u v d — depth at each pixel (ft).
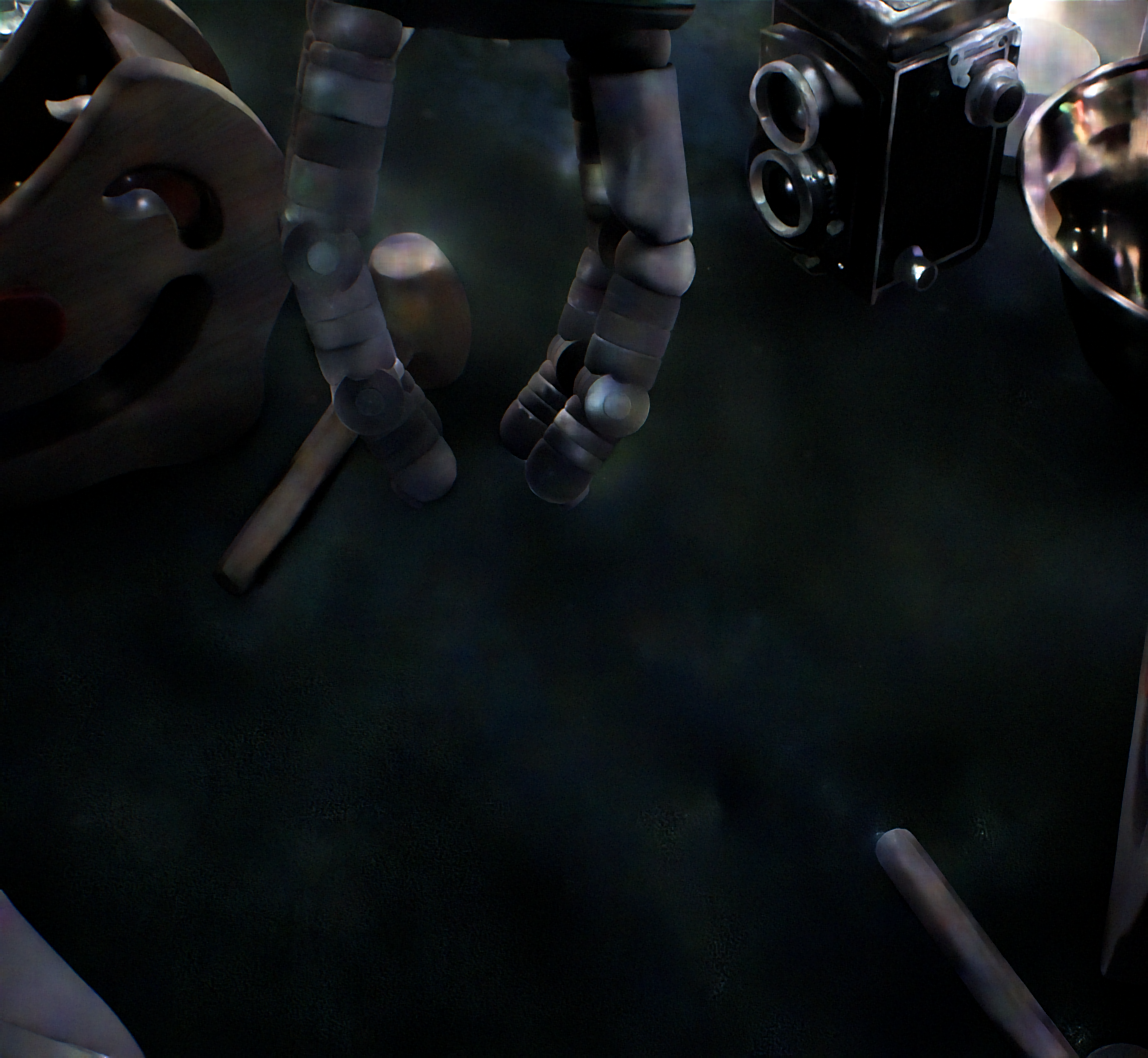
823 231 2.710
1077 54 3.262
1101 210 2.801
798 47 2.617
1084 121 2.755
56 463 2.391
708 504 2.535
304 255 1.408
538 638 2.353
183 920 2.044
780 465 2.597
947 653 2.391
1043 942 2.114
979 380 2.751
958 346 2.799
